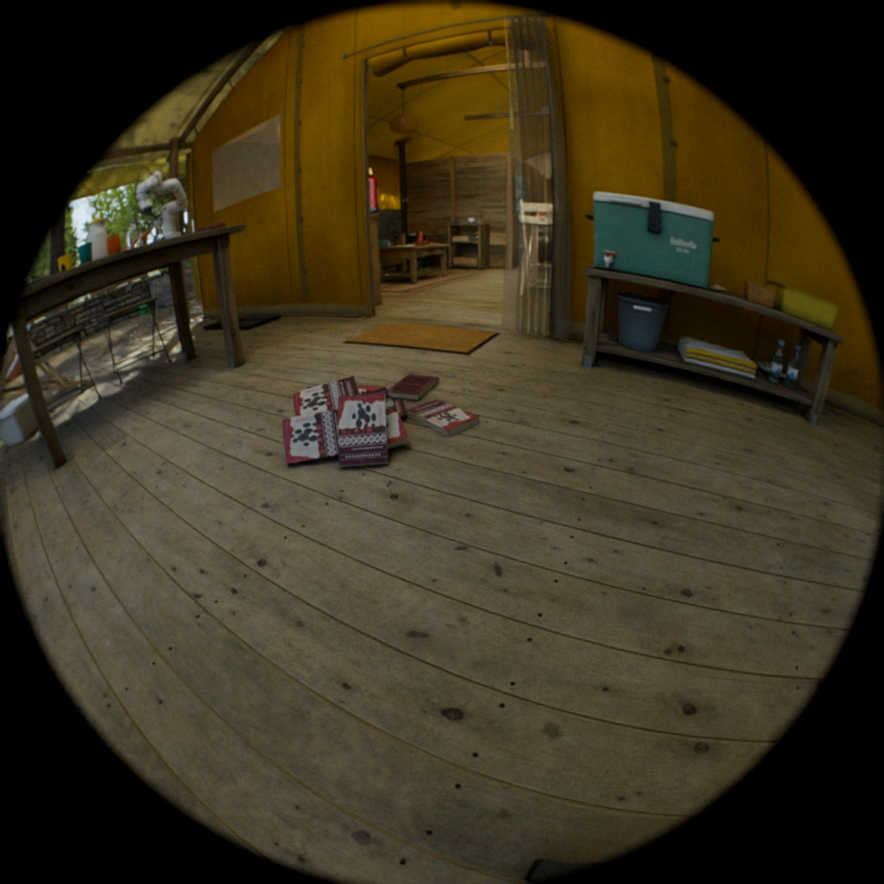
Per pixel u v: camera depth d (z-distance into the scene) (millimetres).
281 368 1810
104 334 4515
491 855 277
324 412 1087
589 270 1489
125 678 443
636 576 682
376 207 2436
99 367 2461
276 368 1816
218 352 2225
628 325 1608
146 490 955
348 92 1868
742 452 1050
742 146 1102
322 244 2593
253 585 685
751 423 1229
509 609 645
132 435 1267
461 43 1426
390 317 2671
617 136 1440
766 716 354
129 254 1109
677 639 541
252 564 734
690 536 757
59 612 516
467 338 2076
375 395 1088
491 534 815
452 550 778
